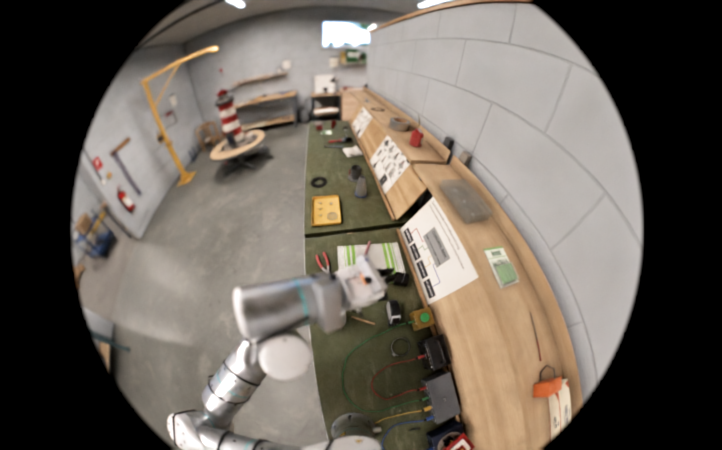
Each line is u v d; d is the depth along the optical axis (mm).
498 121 409
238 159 2789
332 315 299
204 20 1055
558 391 125
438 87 641
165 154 2265
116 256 1383
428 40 552
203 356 1028
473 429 313
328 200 1077
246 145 2494
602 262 148
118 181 1138
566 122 190
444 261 687
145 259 1507
